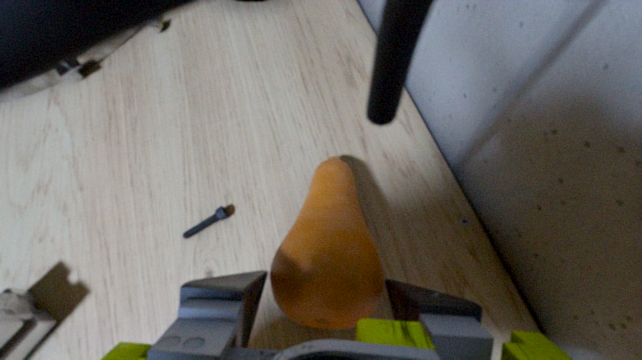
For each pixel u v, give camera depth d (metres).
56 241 0.232
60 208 0.244
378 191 0.235
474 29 0.173
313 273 0.148
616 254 0.130
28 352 0.198
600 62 0.114
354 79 0.284
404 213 0.227
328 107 0.272
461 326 0.112
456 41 0.192
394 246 0.217
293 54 0.302
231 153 0.257
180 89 0.290
